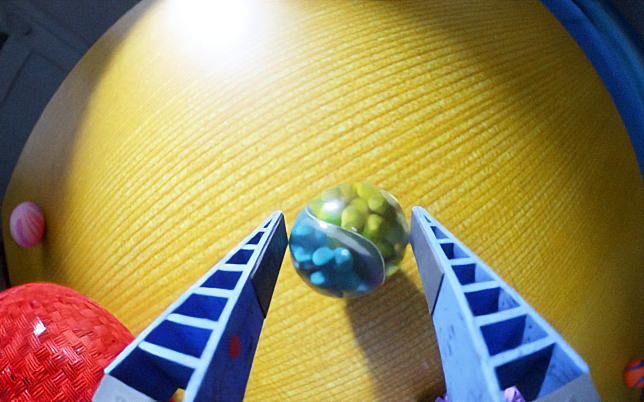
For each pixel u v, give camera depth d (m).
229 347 0.067
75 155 0.200
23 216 0.145
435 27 0.189
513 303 0.064
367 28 0.191
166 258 0.185
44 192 0.202
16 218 0.134
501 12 0.189
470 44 0.186
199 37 0.199
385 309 0.175
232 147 0.188
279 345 0.177
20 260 0.202
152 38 0.205
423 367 0.170
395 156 0.182
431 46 0.187
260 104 0.189
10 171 0.451
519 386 0.053
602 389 0.140
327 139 0.185
